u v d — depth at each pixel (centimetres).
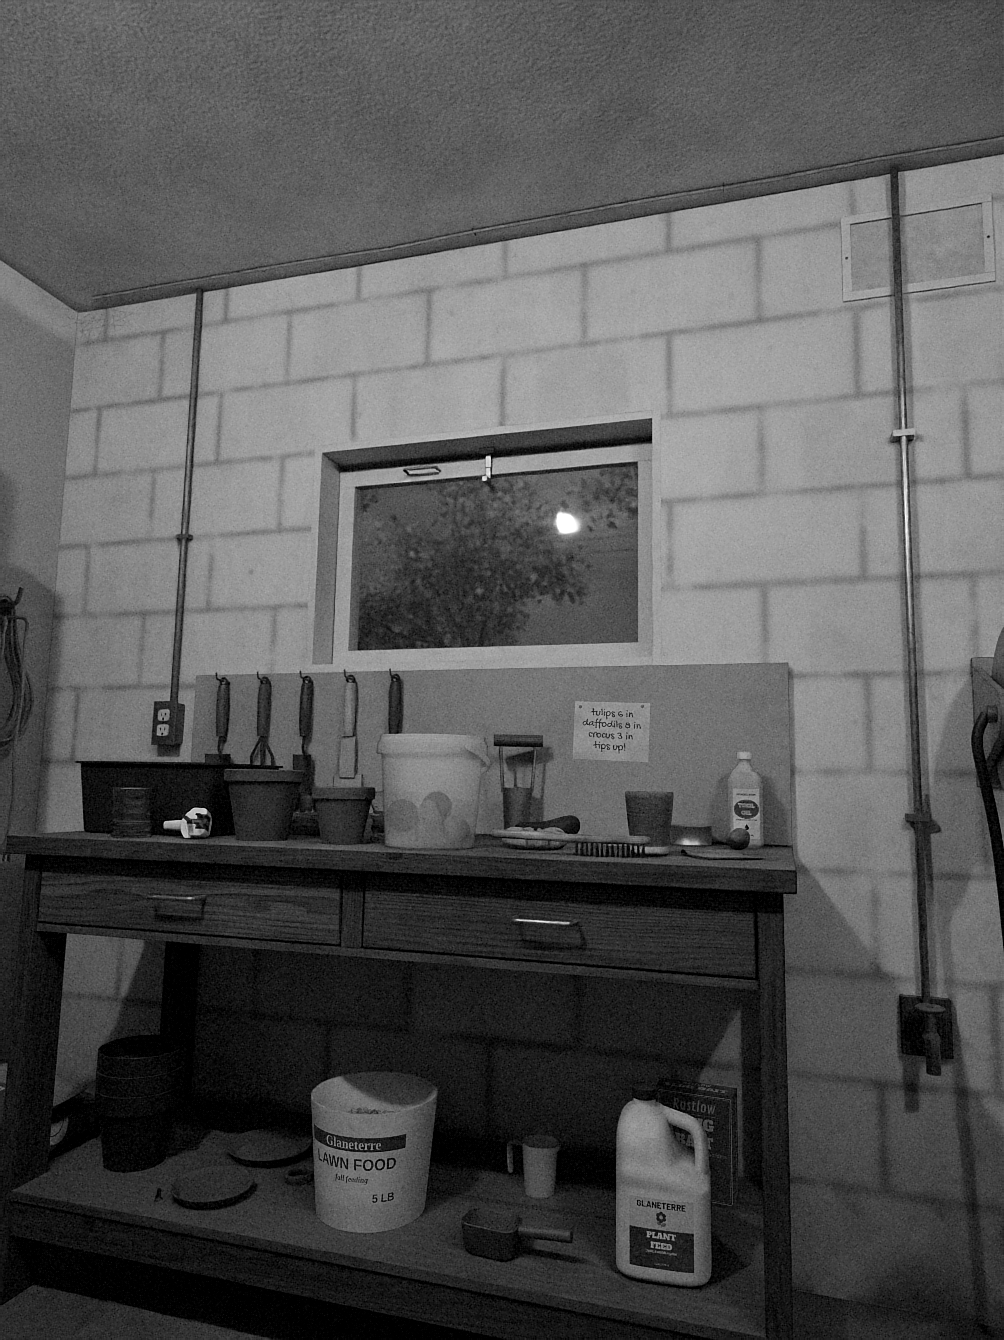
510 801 195.4
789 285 201.9
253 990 219.9
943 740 180.9
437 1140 196.0
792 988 183.5
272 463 237.5
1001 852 157.0
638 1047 191.1
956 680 181.5
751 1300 137.3
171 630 240.5
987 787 158.8
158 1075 179.5
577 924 143.8
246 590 235.0
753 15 158.7
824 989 181.7
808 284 200.7
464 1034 202.7
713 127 185.5
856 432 193.5
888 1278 172.1
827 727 187.7
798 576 193.4
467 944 148.8
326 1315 165.2
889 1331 163.9
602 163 196.7
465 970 204.5
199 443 245.5
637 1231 141.9
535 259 221.8
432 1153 189.1
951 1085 172.9
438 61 170.0
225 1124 203.0
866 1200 174.8
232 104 181.8
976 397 187.1
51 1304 167.3
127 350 257.2
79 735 245.2
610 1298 137.0
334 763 218.8
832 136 187.5
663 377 208.1
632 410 209.3
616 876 139.7
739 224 207.2
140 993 229.3
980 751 159.9
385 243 227.3
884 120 182.9
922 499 187.8
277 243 228.2
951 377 189.1
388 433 228.1
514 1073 198.2
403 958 152.2
